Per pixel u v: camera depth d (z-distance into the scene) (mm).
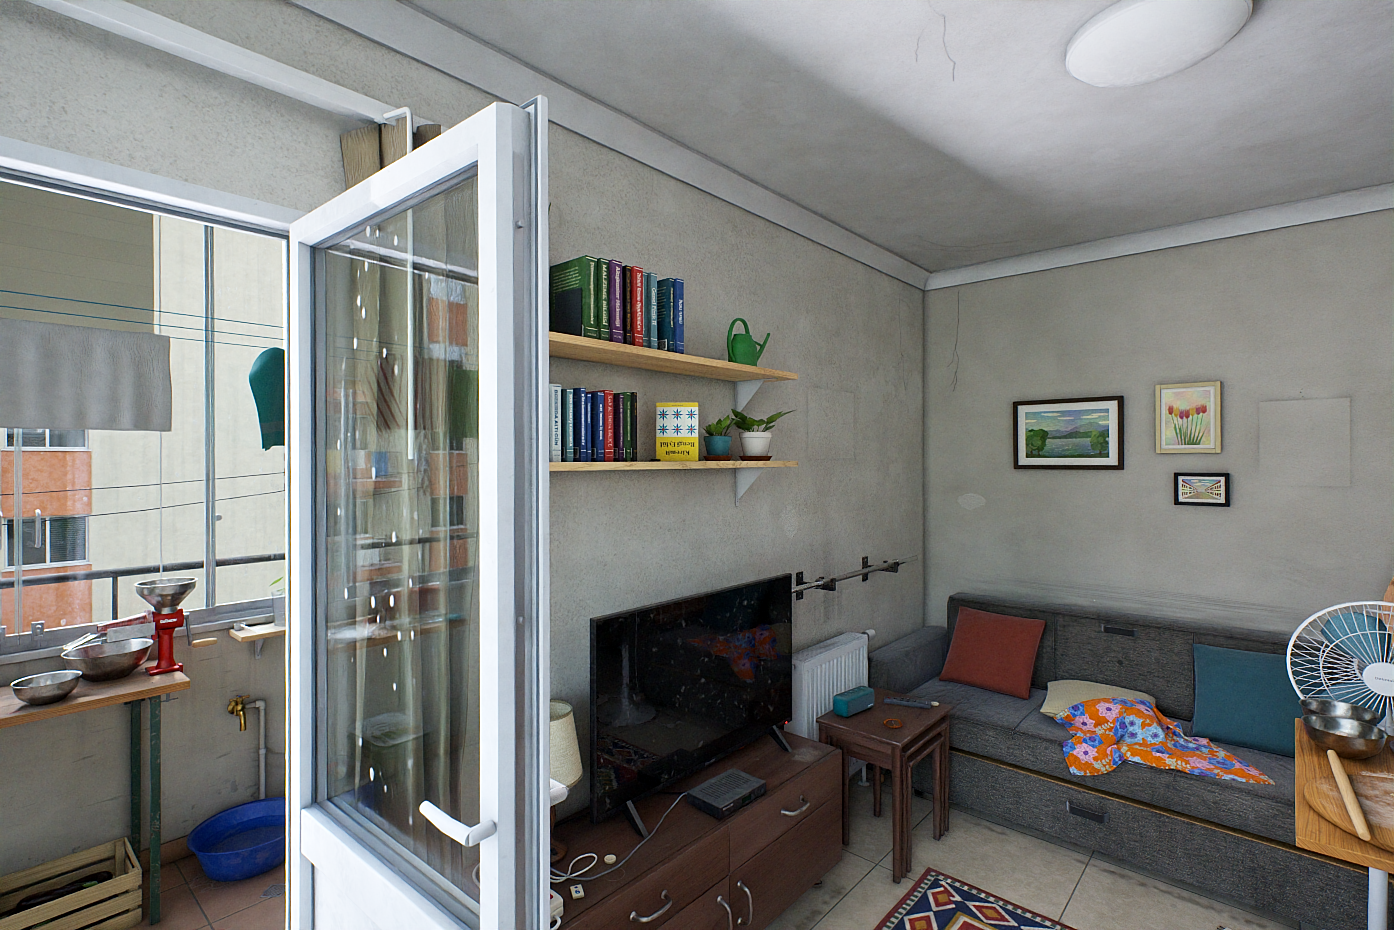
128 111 1239
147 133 1260
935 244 3307
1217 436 2990
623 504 2151
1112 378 3277
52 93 1164
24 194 2285
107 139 1218
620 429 1956
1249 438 2934
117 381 2277
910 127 2139
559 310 1887
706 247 2458
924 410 3908
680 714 2077
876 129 2151
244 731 2780
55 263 2338
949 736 2920
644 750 1961
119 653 2438
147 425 2343
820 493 3052
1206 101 1994
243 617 2790
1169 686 2934
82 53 1193
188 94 1306
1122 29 1581
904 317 3716
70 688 2112
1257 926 2224
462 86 1736
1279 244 2868
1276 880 2207
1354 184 2609
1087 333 3348
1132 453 3223
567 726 1749
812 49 1731
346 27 1517
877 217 2934
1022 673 3124
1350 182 2590
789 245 2865
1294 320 2836
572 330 1848
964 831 2782
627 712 1911
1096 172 2483
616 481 2129
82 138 1193
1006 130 2162
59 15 1172
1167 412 3116
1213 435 3007
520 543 937
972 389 3725
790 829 2173
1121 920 2250
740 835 1975
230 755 2744
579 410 1840
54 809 2358
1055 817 2643
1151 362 3171
